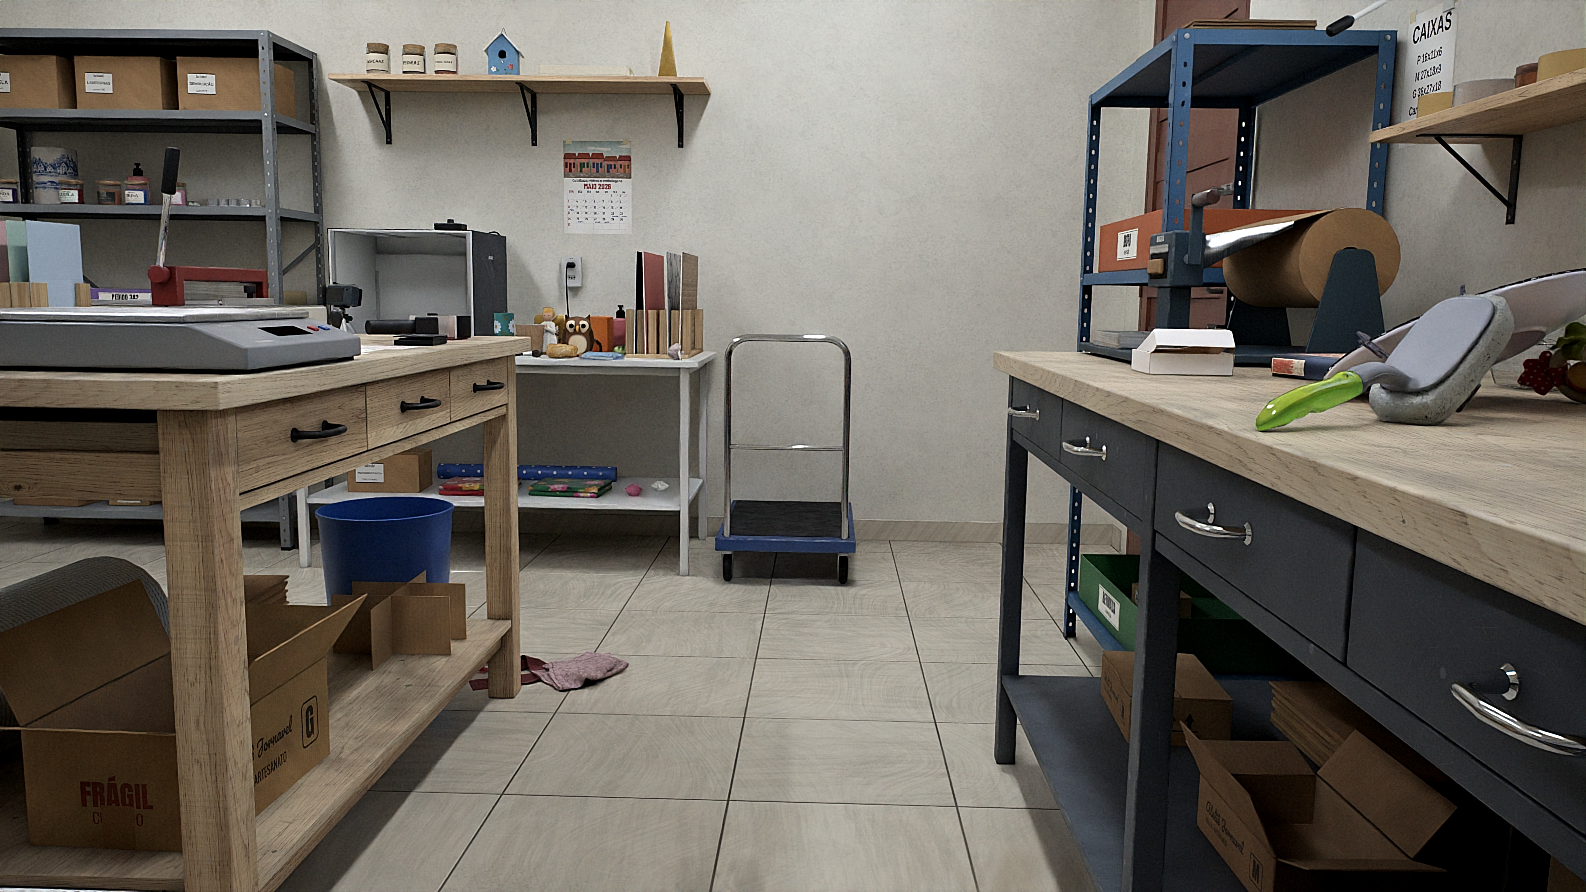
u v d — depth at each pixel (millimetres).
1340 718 1962
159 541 4496
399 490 4222
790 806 2251
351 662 2455
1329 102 2734
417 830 2127
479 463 4728
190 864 1475
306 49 4431
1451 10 2201
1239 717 2208
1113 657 2277
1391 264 1945
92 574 2171
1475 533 620
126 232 4645
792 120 4510
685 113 4518
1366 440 936
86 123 4547
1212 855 1657
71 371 1467
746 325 4621
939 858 2051
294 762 1848
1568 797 589
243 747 1496
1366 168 2540
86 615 1806
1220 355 1710
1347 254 1928
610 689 2898
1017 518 2396
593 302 4627
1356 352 1256
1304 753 2037
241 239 4635
